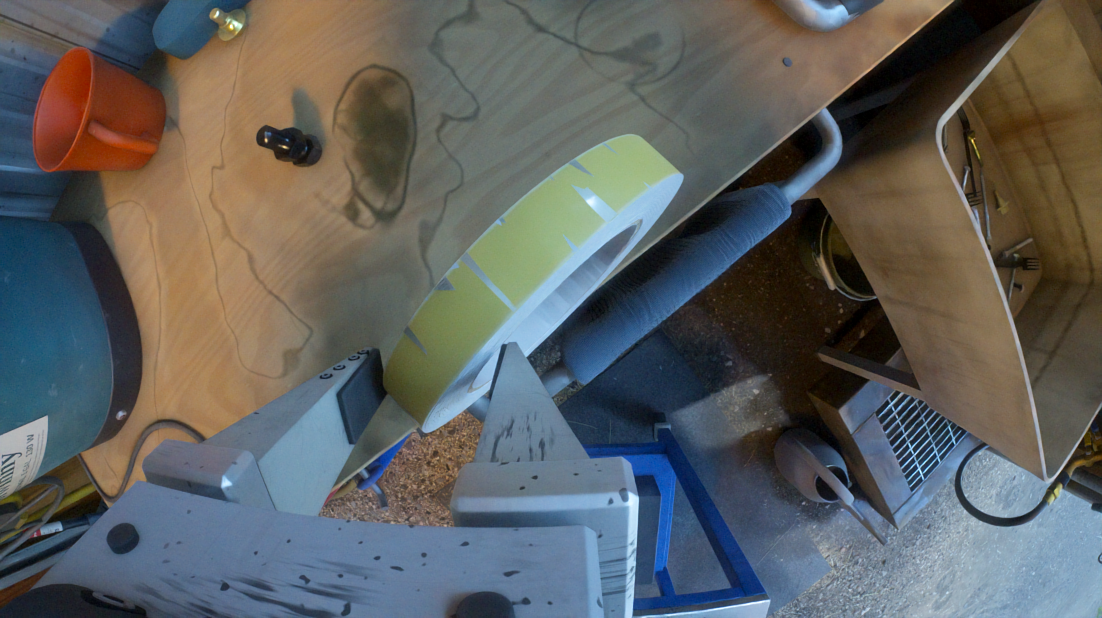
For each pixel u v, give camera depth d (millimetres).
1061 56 395
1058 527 1334
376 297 376
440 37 360
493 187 369
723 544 640
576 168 120
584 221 115
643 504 949
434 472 1281
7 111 253
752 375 1253
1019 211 672
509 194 370
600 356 417
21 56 232
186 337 379
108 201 368
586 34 360
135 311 378
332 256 373
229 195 369
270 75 361
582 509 66
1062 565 1361
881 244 596
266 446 85
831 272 1048
